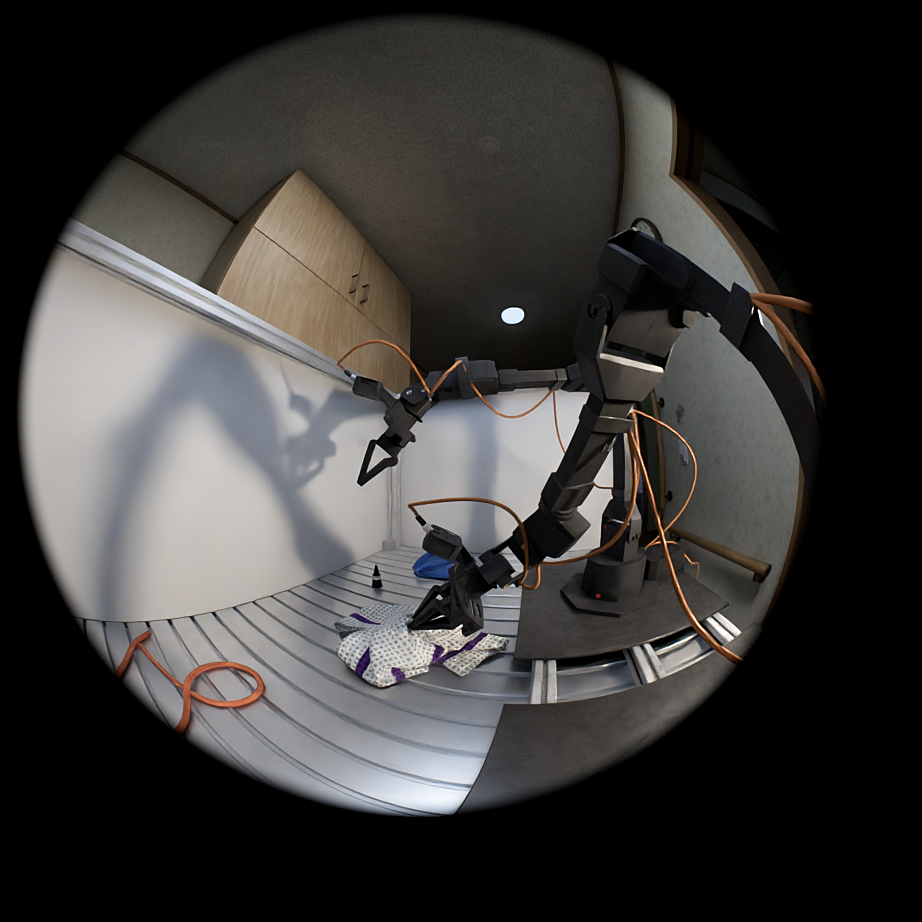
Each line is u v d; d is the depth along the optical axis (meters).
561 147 0.503
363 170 0.725
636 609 0.205
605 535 0.354
